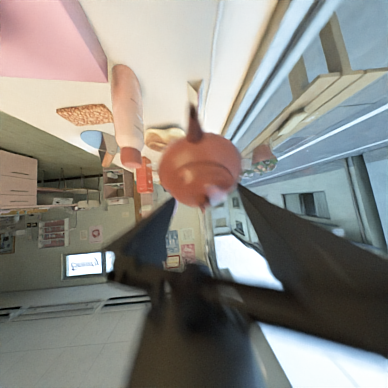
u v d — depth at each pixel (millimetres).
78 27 109
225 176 76
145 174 479
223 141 72
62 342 1156
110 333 1195
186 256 2043
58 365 984
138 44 149
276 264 55
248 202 72
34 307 1606
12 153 1142
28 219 2153
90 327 1277
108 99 219
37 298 1811
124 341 1111
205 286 57
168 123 302
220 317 53
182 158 73
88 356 1024
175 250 2055
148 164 511
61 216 2148
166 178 88
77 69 137
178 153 73
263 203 62
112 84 163
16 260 2085
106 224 2121
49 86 187
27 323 1402
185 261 62
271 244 54
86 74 143
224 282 55
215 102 251
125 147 161
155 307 55
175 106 251
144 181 477
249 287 50
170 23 134
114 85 162
